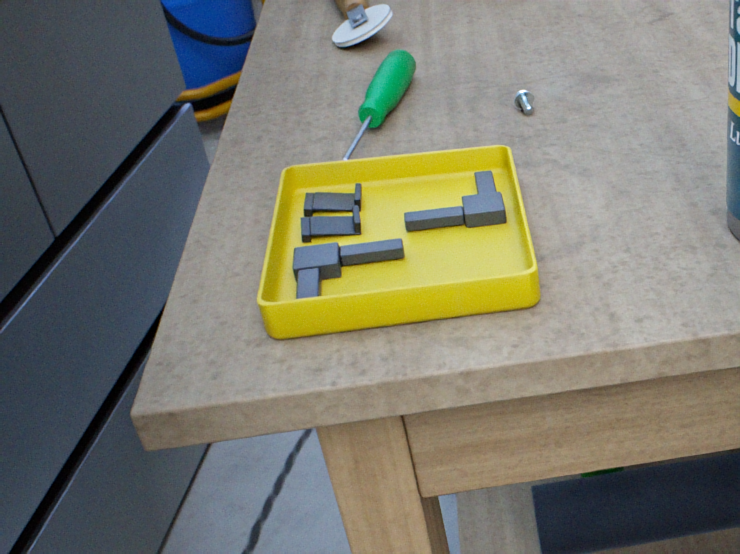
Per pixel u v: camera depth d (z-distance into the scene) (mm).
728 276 448
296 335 408
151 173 1515
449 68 655
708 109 599
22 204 1187
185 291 440
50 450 1219
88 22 1355
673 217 492
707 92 620
